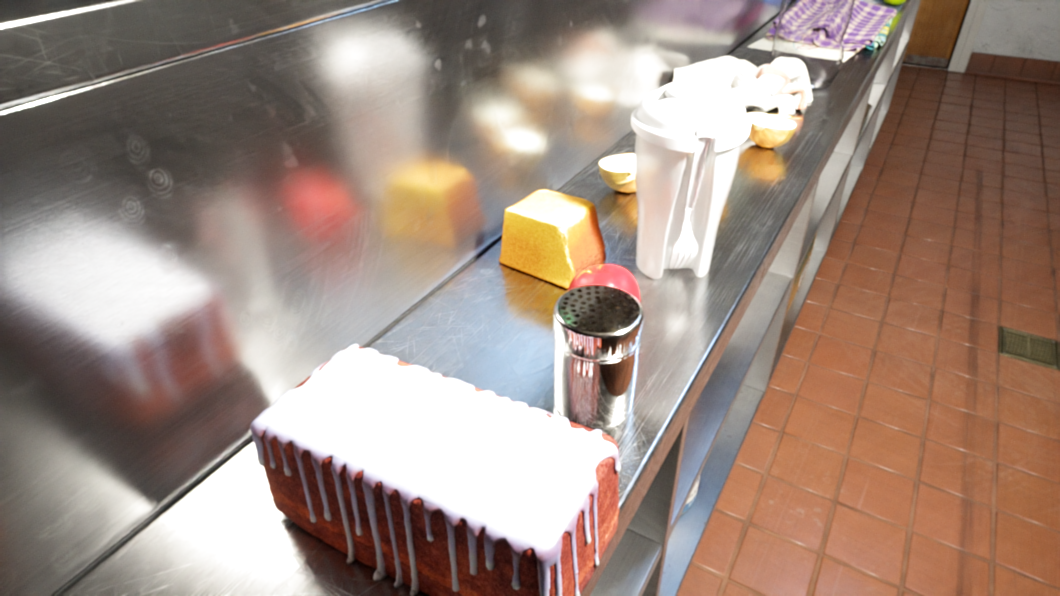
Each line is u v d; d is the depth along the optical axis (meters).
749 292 0.727
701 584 1.411
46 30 0.340
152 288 0.431
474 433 0.422
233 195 0.465
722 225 0.823
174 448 0.481
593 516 0.401
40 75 0.343
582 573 0.408
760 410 1.832
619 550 0.904
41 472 0.402
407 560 0.418
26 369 0.378
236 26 0.430
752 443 1.734
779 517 1.546
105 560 0.452
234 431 0.526
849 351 2.033
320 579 0.438
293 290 0.539
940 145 3.338
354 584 0.435
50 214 0.366
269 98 0.468
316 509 0.442
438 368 0.609
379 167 0.586
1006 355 2.008
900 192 2.914
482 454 0.407
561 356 0.521
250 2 0.434
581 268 0.709
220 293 0.478
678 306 0.684
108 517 0.450
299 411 0.439
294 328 0.552
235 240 0.476
